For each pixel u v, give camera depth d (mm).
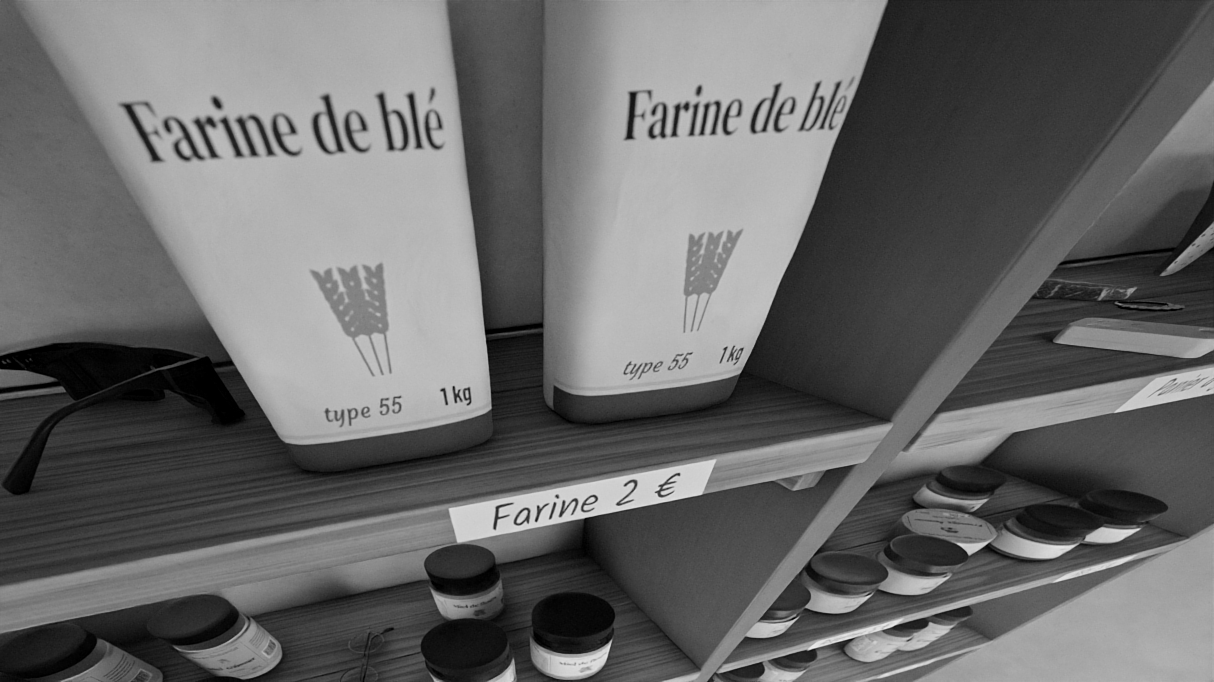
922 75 156
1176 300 341
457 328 159
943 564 475
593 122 132
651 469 188
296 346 147
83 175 233
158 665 503
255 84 102
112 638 524
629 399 209
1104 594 730
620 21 115
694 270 165
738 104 131
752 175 146
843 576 469
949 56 149
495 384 275
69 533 170
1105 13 122
